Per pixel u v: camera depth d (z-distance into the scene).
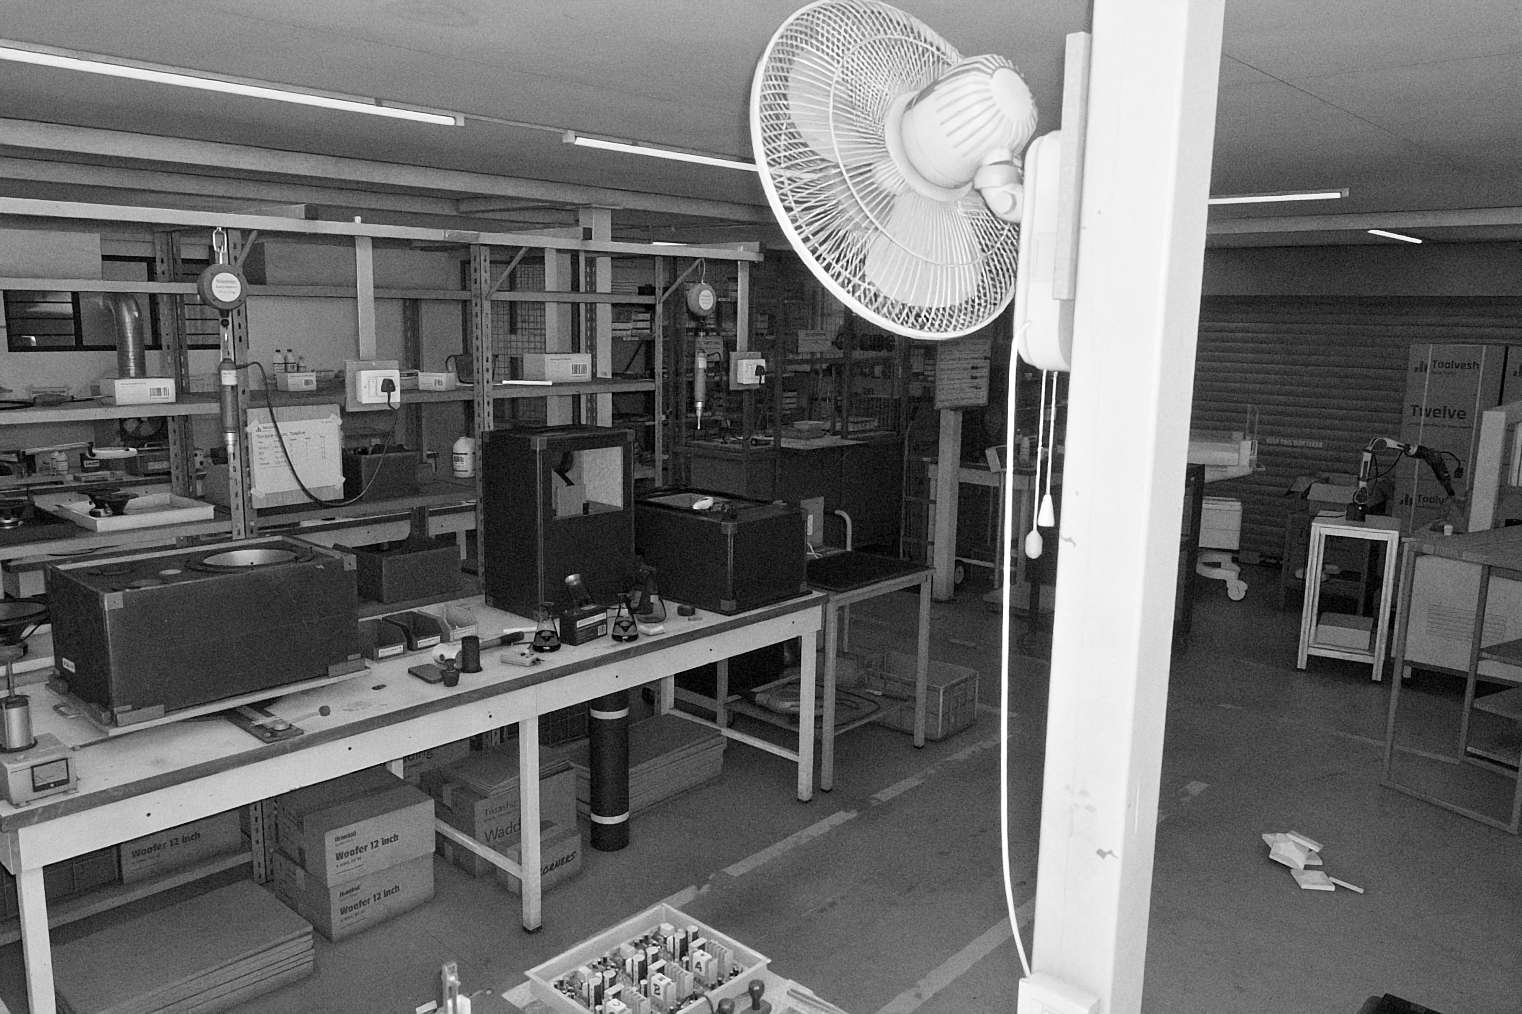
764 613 3.856
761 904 3.501
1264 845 3.950
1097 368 1.208
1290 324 8.156
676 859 3.779
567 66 2.394
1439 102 2.626
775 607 3.911
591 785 3.825
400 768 3.785
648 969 1.760
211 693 2.708
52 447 4.664
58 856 2.325
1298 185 4.289
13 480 6.085
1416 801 4.334
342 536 5.340
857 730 4.974
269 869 3.585
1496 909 3.545
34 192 5.423
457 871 3.674
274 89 2.620
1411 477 6.606
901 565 4.644
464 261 8.554
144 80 2.622
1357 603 7.359
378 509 3.705
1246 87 2.493
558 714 4.418
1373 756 4.775
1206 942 3.330
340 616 2.928
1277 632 6.645
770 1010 1.710
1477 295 7.131
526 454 3.618
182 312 3.594
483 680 3.096
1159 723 1.289
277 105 2.924
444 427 8.749
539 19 2.007
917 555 8.305
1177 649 6.100
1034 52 2.195
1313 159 3.590
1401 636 4.367
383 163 4.030
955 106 1.284
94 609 2.563
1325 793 4.393
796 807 4.191
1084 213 1.198
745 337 4.124
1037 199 1.237
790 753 4.250
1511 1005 3.047
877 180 1.442
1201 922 3.440
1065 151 1.190
